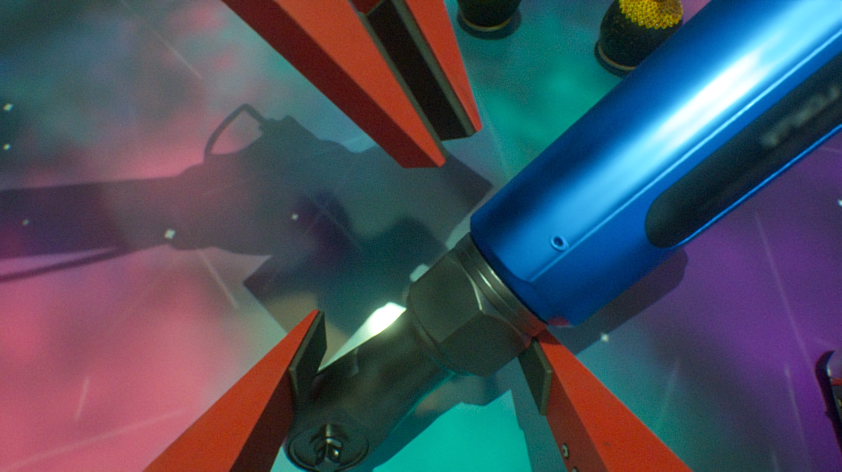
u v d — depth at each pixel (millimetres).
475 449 163
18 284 198
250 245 203
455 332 97
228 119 237
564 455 93
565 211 88
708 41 82
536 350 112
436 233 203
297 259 200
